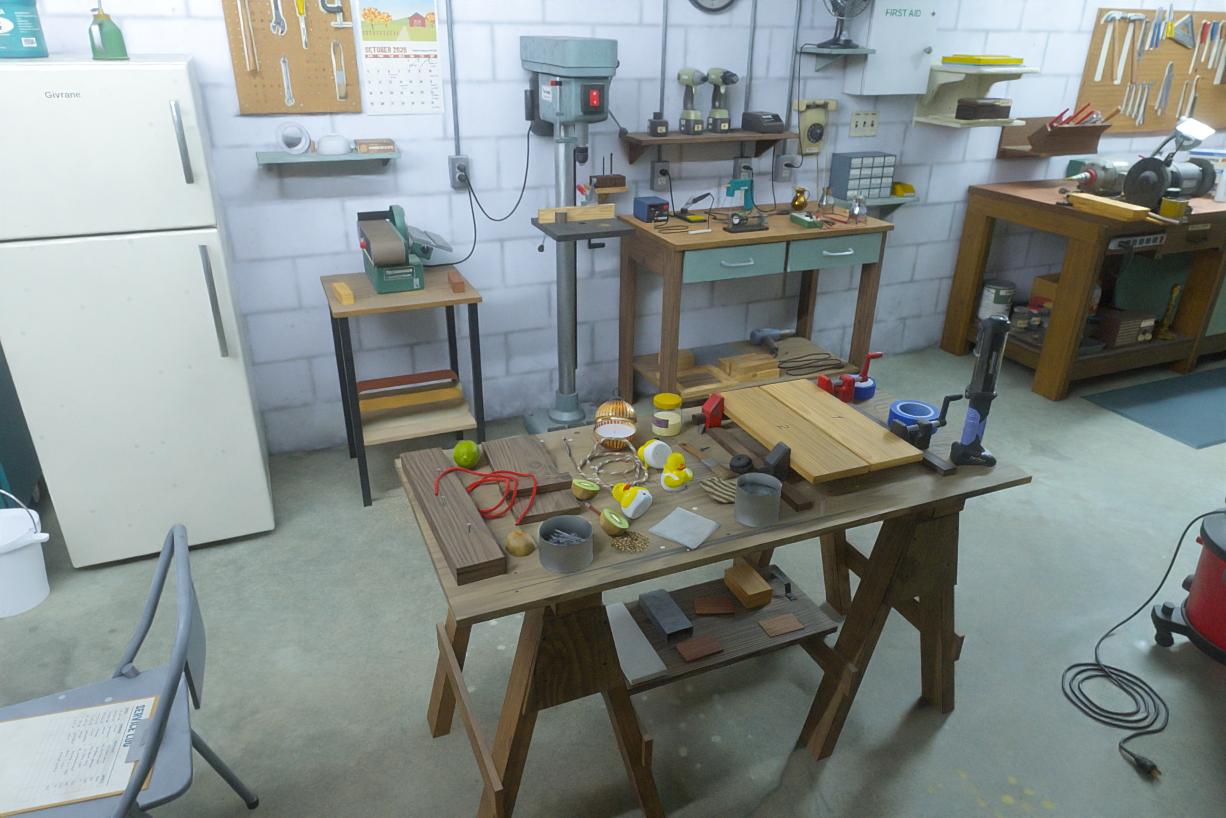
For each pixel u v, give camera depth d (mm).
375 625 2463
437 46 3024
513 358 3656
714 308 3974
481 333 3549
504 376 3674
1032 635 2470
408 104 3064
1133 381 4266
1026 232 4600
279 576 2670
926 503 1735
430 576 2683
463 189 3275
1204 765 2043
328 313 3258
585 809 1901
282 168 2988
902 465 1878
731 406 1984
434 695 2093
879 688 2262
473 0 3017
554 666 1544
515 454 1856
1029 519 3052
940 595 1969
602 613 1539
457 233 3335
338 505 3063
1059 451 3547
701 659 1925
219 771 1807
